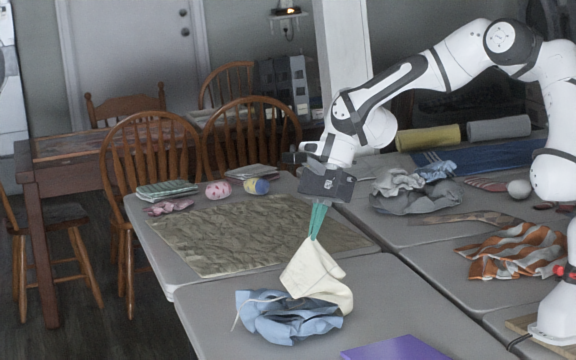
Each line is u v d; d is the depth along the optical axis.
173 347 5.414
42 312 5.803
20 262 5.930
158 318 5.824
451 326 2.808
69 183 5.712
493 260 3.227
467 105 9.329
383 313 2.948
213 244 3.695
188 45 9.338
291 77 5.986
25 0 8.981
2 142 8.841
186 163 5.762
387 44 9.639
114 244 6.771
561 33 7.160
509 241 3.279
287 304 2.958
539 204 3.709
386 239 3.566
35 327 5.879
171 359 5.271
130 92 9.313
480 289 3.037
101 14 9.152
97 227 7.666
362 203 3.999
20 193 8.892
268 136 5.837
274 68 5.960
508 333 2.722
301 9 9.439
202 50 9.319
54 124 9.206
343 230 3.675
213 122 5.701
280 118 6.011
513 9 9.806
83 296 6.289
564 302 2.597
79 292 6.364
